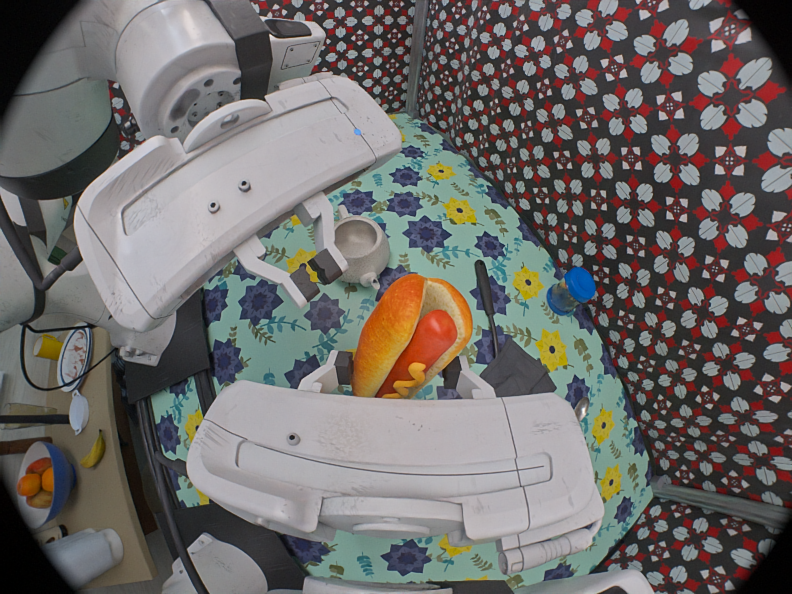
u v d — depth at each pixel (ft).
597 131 0.966
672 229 0.796
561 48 0.781
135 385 0.985
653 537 0.677
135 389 0.974
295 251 1.634
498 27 1.002
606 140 0.944
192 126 0.290
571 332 1.540
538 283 1.677
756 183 0.310
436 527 0.230
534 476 0.263
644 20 0.351
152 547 1.166
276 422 0.324
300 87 0.342
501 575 0.823
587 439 1.225
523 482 0.258
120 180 0.169
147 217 0.224
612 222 1.144
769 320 0.358
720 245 0.532
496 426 0.343
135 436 2.014
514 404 0.380
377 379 0.483
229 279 1.510
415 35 1.560
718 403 0.612
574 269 1.366
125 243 0.200
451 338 0.354
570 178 1.347
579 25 0.591
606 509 0.977
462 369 0.504
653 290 1.012
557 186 1.492
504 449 0.305
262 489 0.204
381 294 1.550
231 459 0.247
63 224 0.414
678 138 0.533
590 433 1.242
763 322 0.384
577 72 0.811
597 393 1.361
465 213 1.882
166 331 1.130
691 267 0.722
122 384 1.887
